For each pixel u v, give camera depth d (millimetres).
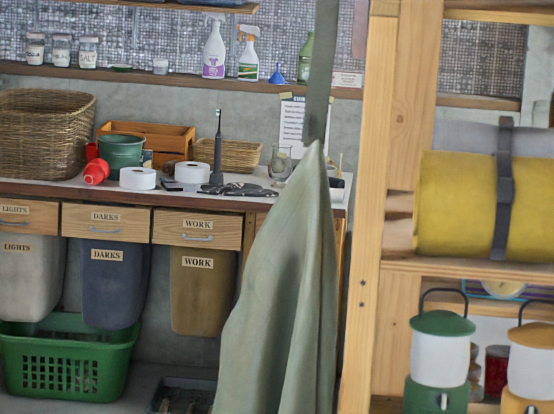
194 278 5862
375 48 2025
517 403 2350
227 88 6333
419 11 2593
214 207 5716
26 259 5905
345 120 6307
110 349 6008
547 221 2070
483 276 2076
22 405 6012
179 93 6342
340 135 6322
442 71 6347
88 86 6368
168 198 5724
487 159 2111
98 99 6376
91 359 6025
